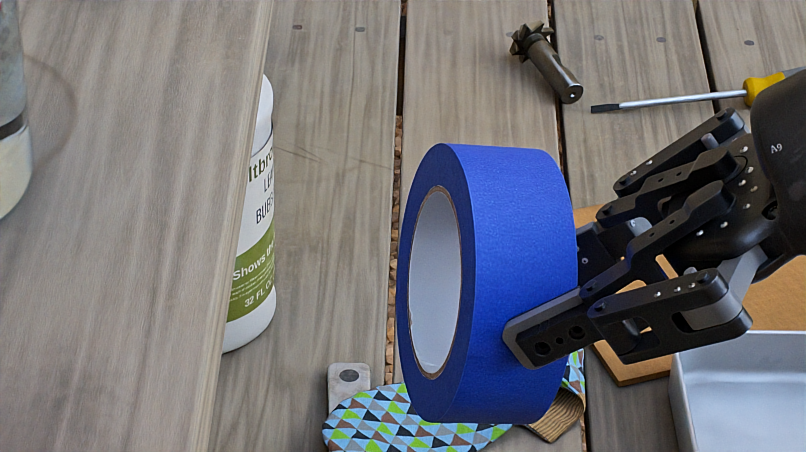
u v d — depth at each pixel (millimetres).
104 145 468
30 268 428
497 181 782
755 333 1004
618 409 1001
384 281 1082
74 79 491
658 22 1324
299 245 1106
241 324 1021
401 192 1152
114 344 407
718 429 986
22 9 519
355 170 1169
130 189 453
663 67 1276
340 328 1047
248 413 990
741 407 1000
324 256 1099
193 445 384
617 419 994
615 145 1200
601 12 1333
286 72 1257
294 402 997
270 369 1018
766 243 707
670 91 1252
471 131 1207
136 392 395
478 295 761
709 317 694
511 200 777
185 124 476
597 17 1327
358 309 1061
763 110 712
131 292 422
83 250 433
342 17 1317
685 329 706
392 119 1216
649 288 711
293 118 1213
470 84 1252
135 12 519
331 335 1042
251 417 987
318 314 1056
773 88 721
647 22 1323
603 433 985
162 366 402
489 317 763
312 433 979
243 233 988
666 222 734
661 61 1282
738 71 1275
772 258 710
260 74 518
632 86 1256
